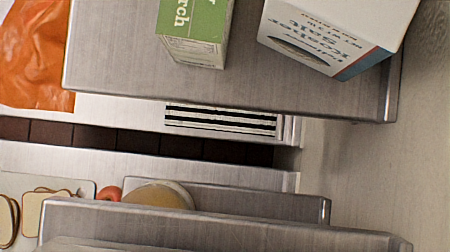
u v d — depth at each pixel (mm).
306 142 1296
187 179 1453
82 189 1452
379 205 626
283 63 629
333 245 533
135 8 630
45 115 1457
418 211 498
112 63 629
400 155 568
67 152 1454
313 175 1136
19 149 1455
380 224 614
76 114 1457
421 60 534
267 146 2365
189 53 543
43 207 535
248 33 630
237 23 630
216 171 1453
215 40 469
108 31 630
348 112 627
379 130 660
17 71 1420
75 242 501
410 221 517
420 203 495
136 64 629
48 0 1453
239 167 1454
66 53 629
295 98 628
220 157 2364
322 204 914
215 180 1453
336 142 924
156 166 1454
